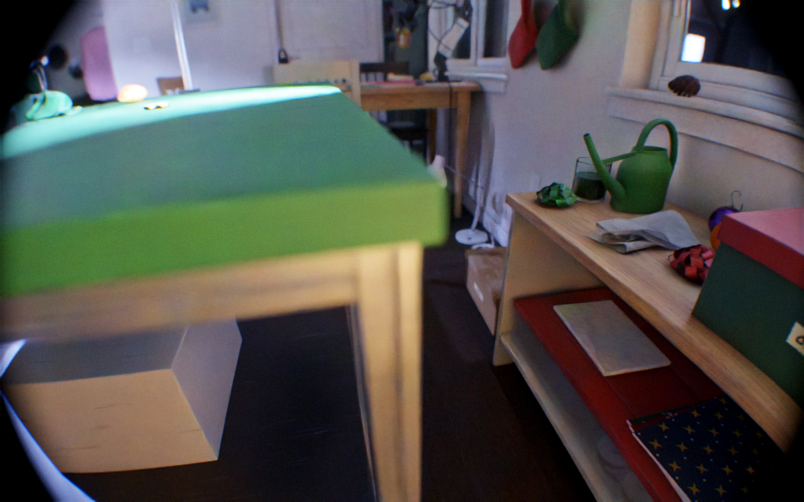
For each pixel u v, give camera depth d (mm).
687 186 812
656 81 959
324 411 744
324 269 184
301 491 595
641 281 539
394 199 163
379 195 161
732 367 374
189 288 179
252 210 151
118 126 433
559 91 1274
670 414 640
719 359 387
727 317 407
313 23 3349
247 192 153
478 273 1373
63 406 513
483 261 1427
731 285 398
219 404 705
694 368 757
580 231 702
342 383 810
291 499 582
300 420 725
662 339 848
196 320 180
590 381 746
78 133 419
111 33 2950
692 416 624
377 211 164
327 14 3334
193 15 3043
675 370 752
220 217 150
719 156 717
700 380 725
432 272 1681
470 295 1510
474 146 2172
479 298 1400
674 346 824
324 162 196
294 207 155
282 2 3203
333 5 3305
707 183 757
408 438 262
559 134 1313
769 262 345
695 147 774
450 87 1814
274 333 965
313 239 164
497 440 926
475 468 860
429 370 1149
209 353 696
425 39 2891
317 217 159
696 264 521
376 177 168
